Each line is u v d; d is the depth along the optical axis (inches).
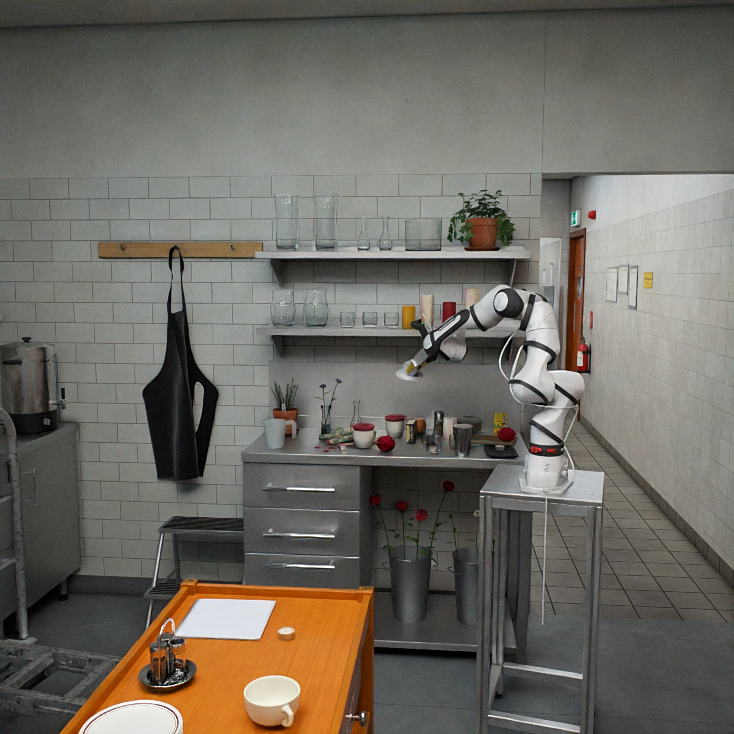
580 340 333.34
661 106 132.40
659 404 212.57
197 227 143.12
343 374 143.40
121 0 127.67
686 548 180.53
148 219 143.89
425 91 136.07
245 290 143.62
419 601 133.41
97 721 51.61
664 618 143.75
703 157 132.69
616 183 270.04
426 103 136.30
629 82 132.46
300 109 138.65
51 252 146.56
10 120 144.30
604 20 131.68
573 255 365.67
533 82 134.05
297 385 138.90
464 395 141.57
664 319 208.89
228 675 61.59
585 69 132.93
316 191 140.10
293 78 138.12
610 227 278.85
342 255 130.71
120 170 143.32
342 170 139.18
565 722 110.32
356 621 71.21
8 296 148.48
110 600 151.16
